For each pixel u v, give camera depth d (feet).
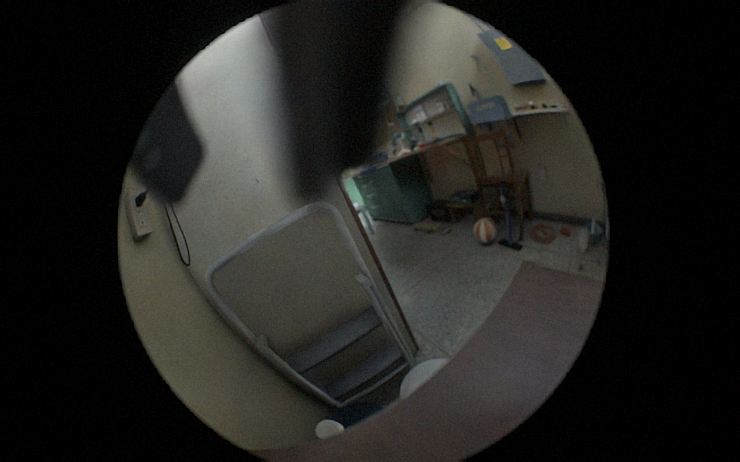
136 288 0.395
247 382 1.049
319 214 1.710
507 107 2.825
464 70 3.238
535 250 3.097
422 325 3.175
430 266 4.738
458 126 4.792
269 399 1.110
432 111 5.225
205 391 0.515
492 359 0.185
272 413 0.948
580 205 2.241
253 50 1.016
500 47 1.549
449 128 5.126
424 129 6.026
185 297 0.979
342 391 1.764
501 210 4.906
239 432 0.421
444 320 3.033
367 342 2.164
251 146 1.341
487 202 4.428
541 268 0.260
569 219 2.766
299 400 1.555
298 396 1.622
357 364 2.158
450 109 4.392
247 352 1.436
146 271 0.575
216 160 1.213
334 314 1.912
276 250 1.580
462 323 2.768
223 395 0.648
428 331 2.984
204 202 1.223
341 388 1.801
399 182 6.970
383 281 2.122
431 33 2.837
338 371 2.047
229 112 1.160
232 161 1.288
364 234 1.948
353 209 1.859
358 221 1.900
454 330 2.727
